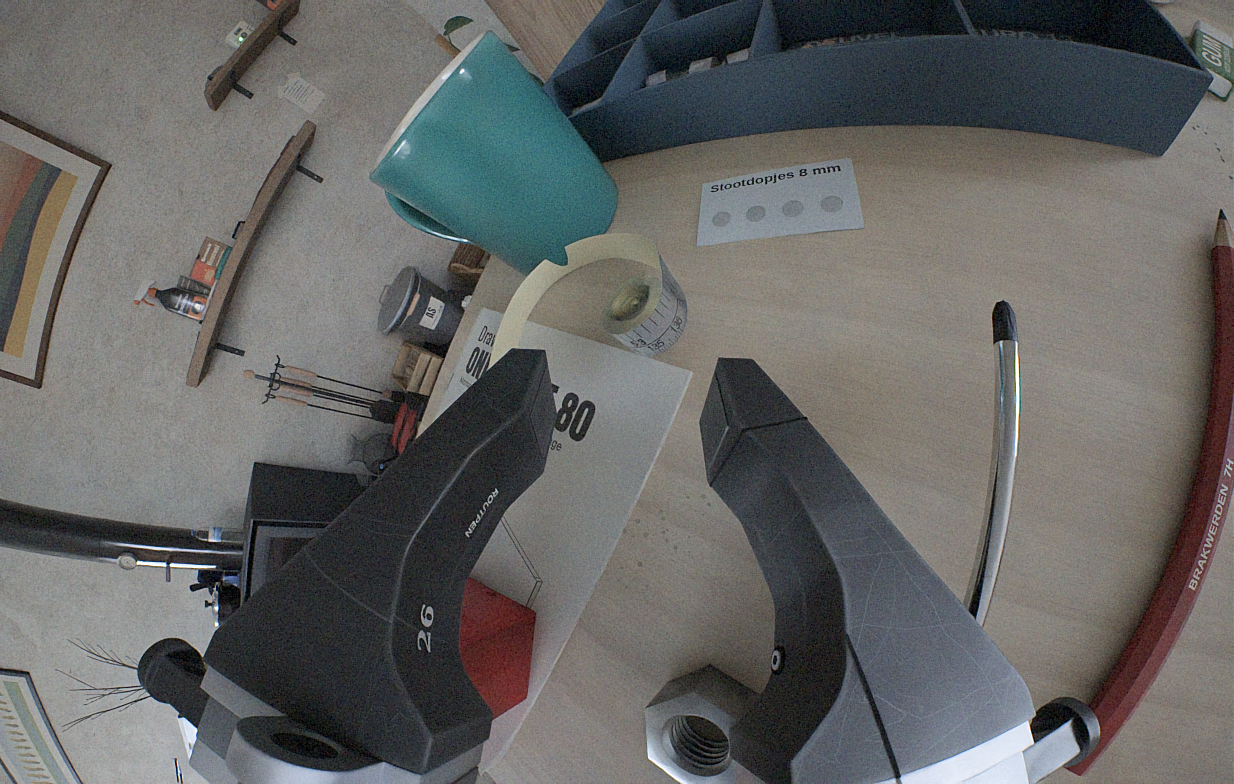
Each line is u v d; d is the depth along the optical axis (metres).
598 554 0.107
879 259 0.085
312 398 1.140
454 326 1.320
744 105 0.111
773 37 0.110
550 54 0.941
